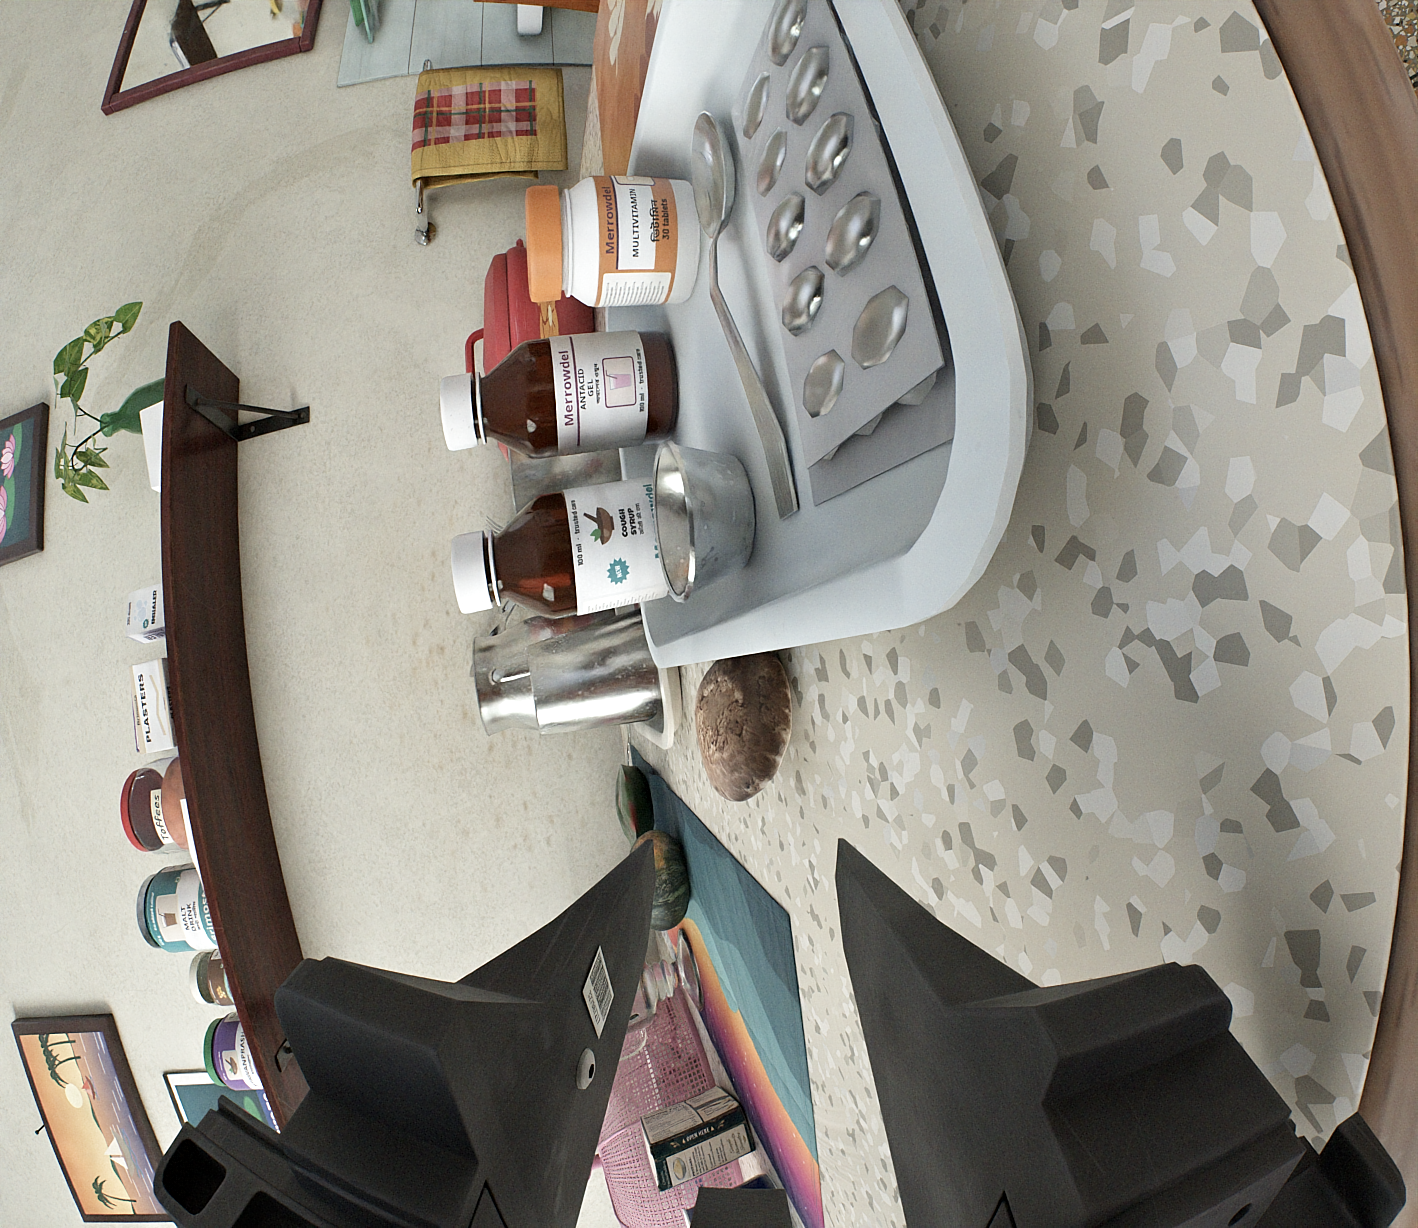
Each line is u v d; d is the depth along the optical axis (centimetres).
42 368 41.2
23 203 37.0
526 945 7.5
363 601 63.2
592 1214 66.8
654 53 15.2
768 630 13.3
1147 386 5.5
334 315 62.6
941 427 9.3
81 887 41.4
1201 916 5.1
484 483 70.1
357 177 63.8
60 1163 30.6
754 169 13.5
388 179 65.7
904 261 8.7
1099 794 7.0
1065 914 7.7
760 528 18.3
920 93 5.5
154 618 40.7
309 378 61.1
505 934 67.1
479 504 69.8
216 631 49.0
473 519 69.4
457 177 65.6
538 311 47.2
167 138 49.4
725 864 29.4
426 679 65.9
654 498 21.0
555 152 68.5
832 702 15.7
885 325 9.5
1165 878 5.7
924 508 10.1
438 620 66.9
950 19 6.9
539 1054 5.9
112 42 42.1
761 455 17.4
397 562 65.2
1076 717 7.4
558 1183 6.0
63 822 41.1
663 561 21.1
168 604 40.0
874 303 9.7
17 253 37.3
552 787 71.1
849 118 9.1
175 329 40.5
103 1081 37.3
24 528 39.1
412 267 67.1
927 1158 5.7
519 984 6.5
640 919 10.1
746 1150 32.4
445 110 62.7
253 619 57.0
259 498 57.9
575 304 49.4
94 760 44.6
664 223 18.6
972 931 10.3
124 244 47.3
